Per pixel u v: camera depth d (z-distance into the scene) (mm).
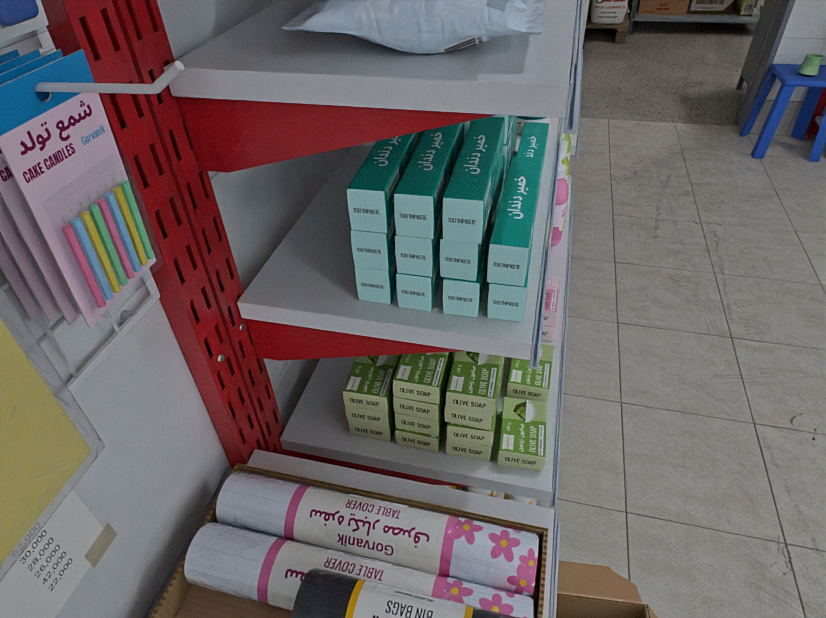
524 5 445
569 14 527
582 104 3827
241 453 681
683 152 3223
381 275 578
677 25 5171
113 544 514
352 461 769
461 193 502
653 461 1687
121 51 413
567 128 408
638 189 2923
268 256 738
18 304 386
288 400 863
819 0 2887
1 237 340
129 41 421
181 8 510
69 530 457
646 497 1599
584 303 2252
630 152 3251
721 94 3862
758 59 3227
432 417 708
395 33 425
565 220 1174
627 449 1723
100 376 470
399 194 507
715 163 3107
